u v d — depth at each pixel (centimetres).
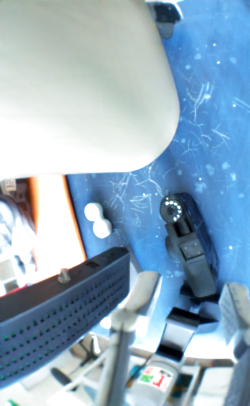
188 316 14.7
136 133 13.6
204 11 14.8
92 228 29.8
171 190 22.0
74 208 31.8
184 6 16.2
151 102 11.8
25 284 47.6
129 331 5.8
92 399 86.5
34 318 11.0
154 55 8.9
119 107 9.7
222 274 19.0
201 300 17.1
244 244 17.5
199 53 17.4
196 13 15.6
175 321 14.2
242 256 17.6
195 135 19.6
